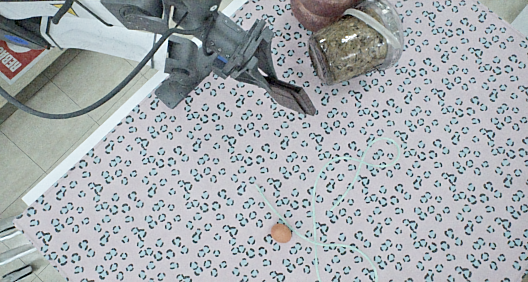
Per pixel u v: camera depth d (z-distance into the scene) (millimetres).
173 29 299
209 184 574
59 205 564
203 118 595
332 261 555
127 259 550
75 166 576
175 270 548
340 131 595
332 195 574
